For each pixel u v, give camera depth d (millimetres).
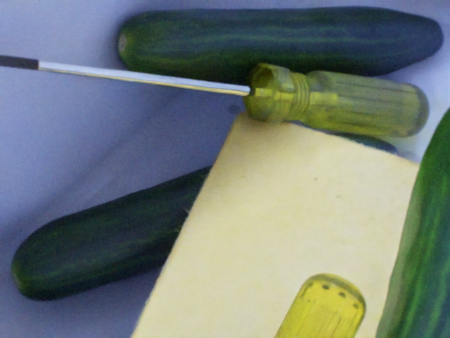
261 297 542
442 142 576
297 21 624
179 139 663
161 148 659
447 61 700
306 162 599
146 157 655
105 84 609
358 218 579
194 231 562
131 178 647
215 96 680
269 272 552
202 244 558
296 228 571
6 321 599
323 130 670
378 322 520
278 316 536
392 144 666
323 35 630
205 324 529
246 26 602
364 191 591
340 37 637
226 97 680
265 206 577
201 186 600
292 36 617
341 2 722
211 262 551
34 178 603
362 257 564
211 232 563
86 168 637
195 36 584
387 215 583
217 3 653
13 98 555
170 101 669
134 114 646
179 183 602
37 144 590
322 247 565
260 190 584
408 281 517
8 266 615
